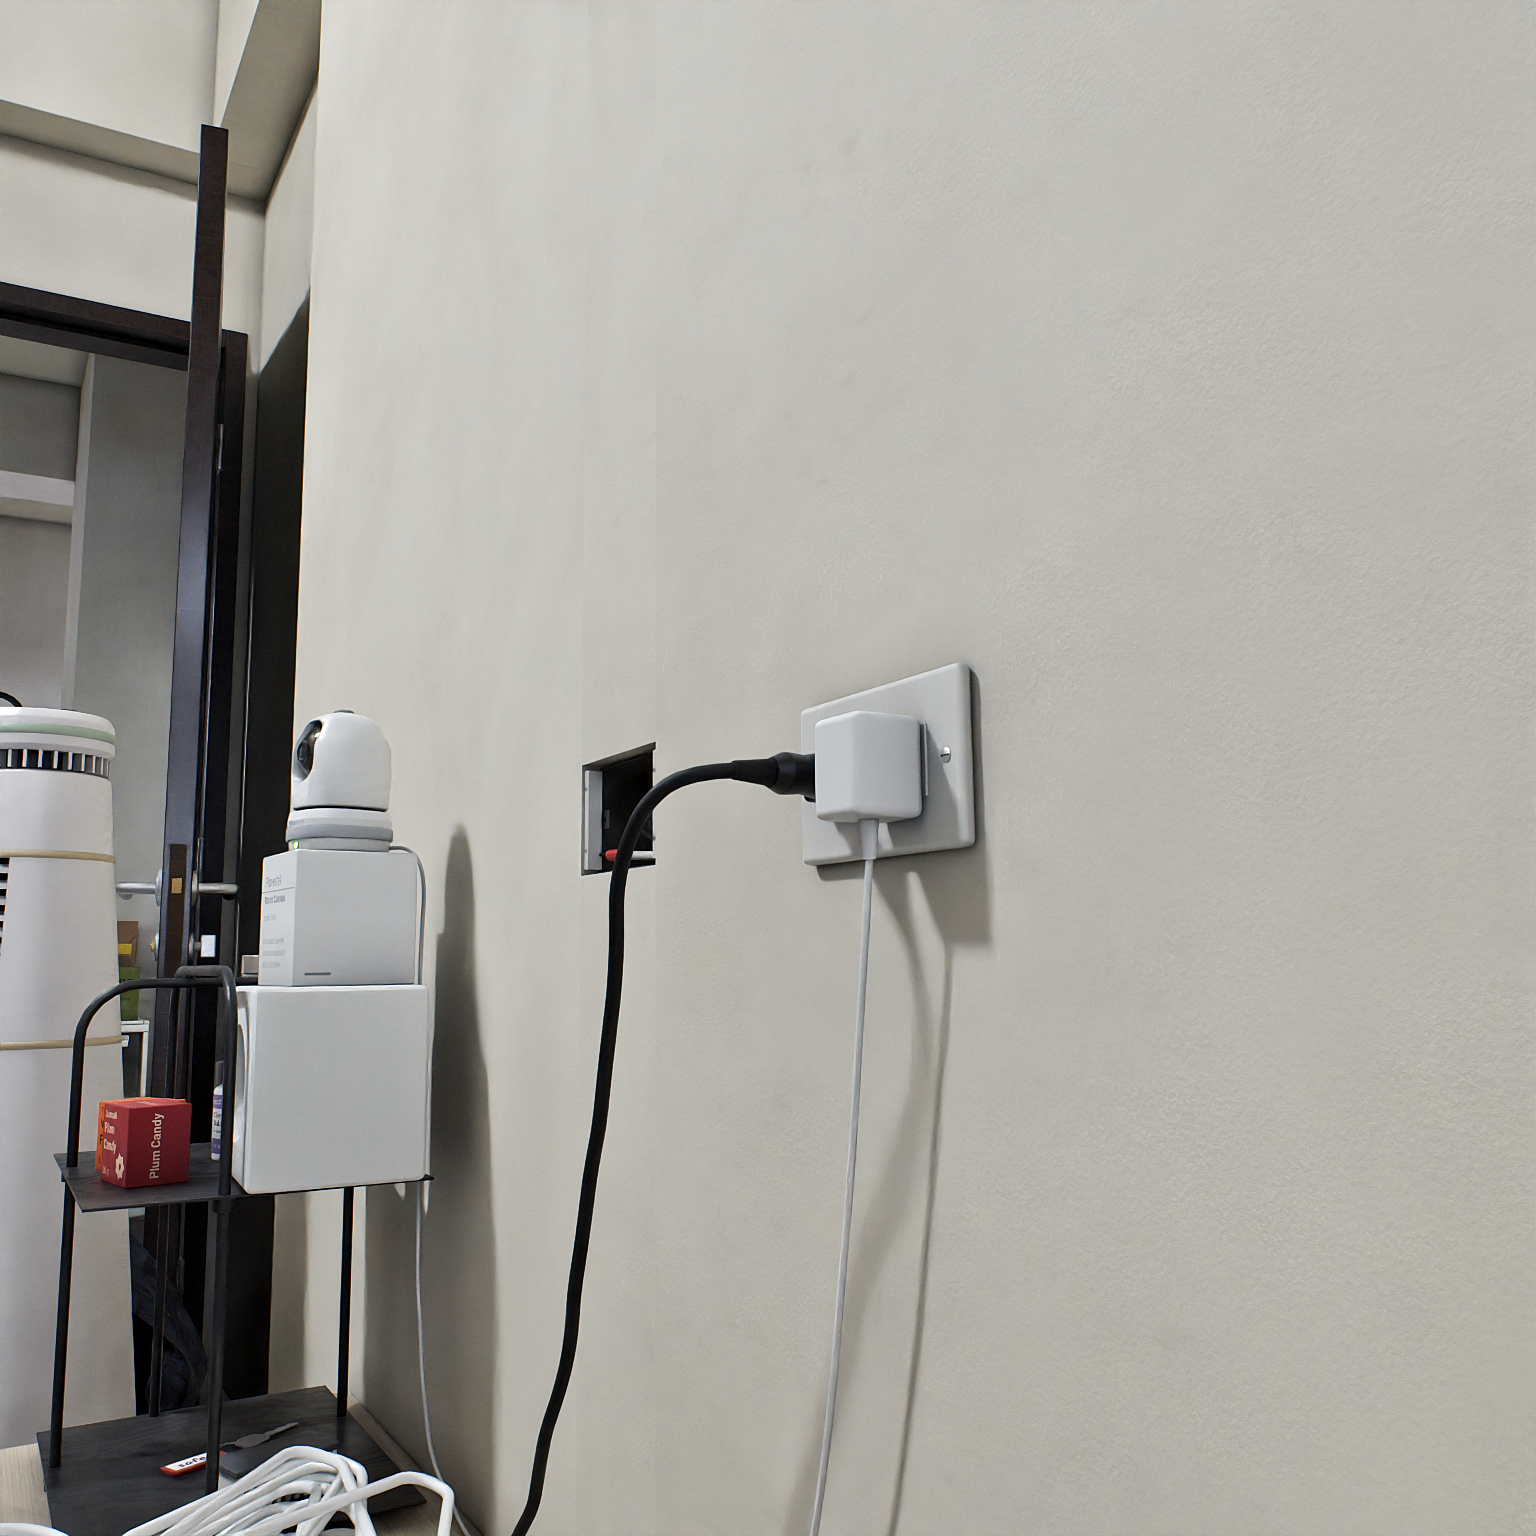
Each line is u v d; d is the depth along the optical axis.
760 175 0.720
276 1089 0.941
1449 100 0.375
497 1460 0.935
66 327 2.751
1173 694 0.449
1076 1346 0.469
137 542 3.616
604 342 0.893
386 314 1.410
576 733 0.893
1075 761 0.487
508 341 1.063
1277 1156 0.403
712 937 0.714
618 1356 0.780
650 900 0.781
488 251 1.122
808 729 0.629
